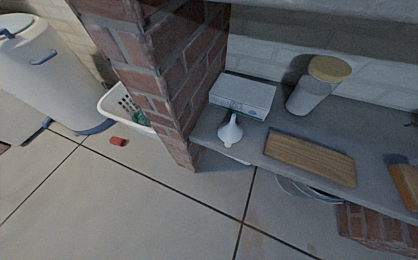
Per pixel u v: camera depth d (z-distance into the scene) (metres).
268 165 0.422
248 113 0.501
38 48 0.579
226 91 0.499
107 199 0.768
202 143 0.487
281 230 0.672
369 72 0.460
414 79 0.430
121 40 0.208
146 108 0.366
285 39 0.478
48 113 0.769
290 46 0.490
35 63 0.567
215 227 0.686
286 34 0.466
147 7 0.177
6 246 0.673
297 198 0.741
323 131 0.476
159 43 0.217
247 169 0.830
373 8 0.075
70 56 0.707
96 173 0.846
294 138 0.446
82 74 0.769
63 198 0.778
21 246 0.671
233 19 0.492
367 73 0.464
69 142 0.966
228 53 0.599
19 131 0.905
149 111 0.383
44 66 0.613
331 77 0.360
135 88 0.308
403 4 0.070
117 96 0.888
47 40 0.603
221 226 0.688
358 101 0.540
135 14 0.167
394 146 0.440
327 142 0.454
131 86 0.308
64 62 0.674
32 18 0.599
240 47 0.558
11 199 0.784
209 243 0.655
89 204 0.758
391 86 0.468
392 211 0.352
